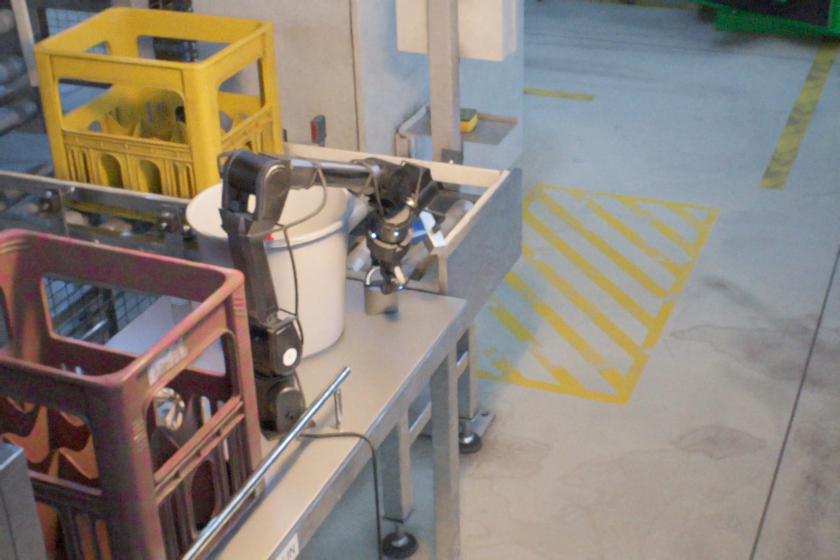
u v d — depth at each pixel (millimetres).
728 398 3210
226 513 1720
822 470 2941
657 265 3837
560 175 4433
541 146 4663
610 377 3310
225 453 1891
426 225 2216
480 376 3334
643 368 3344
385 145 3258
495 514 2843
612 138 4709
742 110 4913
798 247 3910
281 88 3164
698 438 3067
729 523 2789
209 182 2576
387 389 2119
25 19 2964
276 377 1998
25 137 4907
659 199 4239
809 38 5641
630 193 4287
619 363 3369
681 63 5403
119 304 3733
